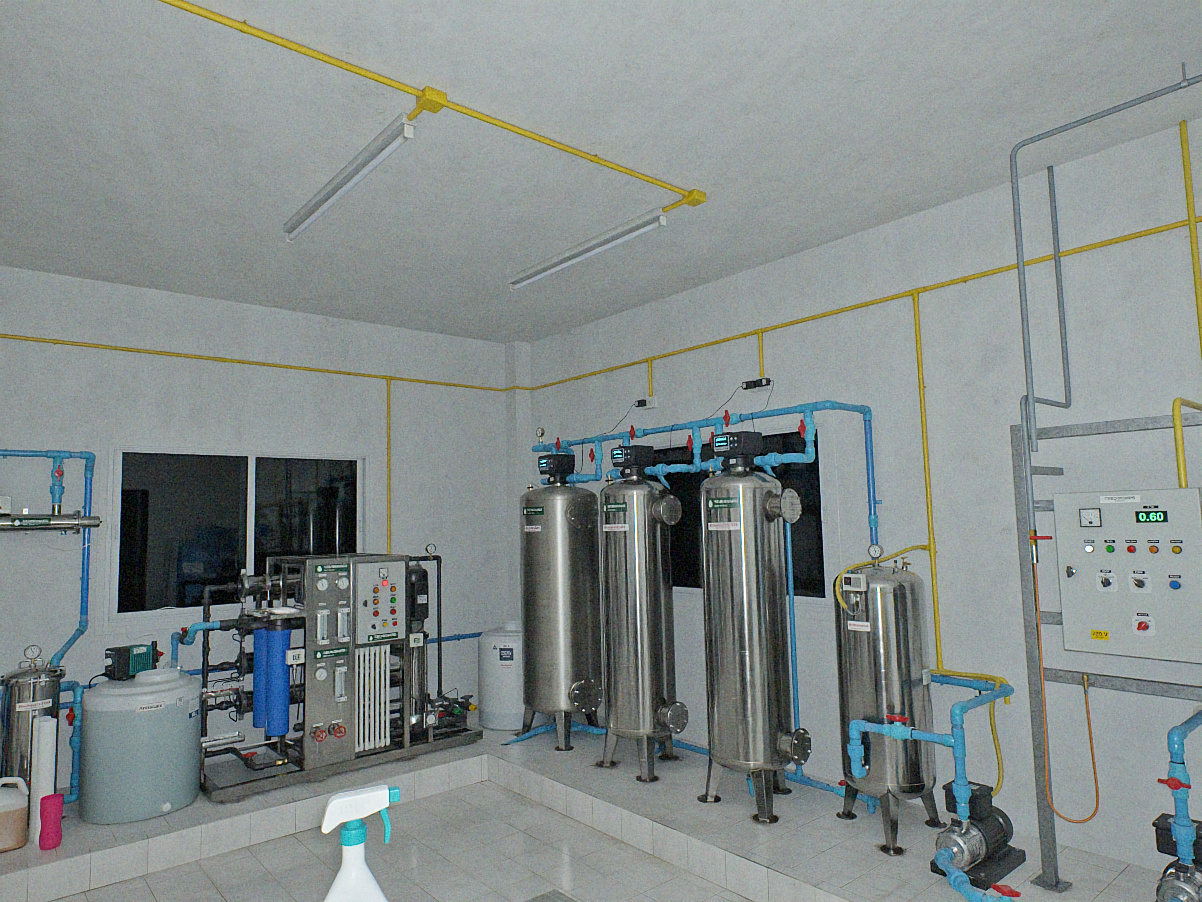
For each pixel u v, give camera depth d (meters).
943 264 3.447
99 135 2.683
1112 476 2.910
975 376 3.318
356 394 5.142
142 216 3.382
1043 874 2.679
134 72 2.320
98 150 2.788
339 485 5.068
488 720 4.854
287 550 4.818
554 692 4.449
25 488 3.946
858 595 3.120
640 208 3.424
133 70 2.310
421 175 3.050
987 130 2.798
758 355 4.230
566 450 5.355
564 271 4.263
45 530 3.868
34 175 2.971
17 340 3.976
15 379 3.957
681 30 2.182
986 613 3.245
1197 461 2.712
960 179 3.204
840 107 2.615
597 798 3.616
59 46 2.188
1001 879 2.718
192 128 2.651
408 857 3.361
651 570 3.971
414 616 4.494
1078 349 3.015
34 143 2.728
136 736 3.473
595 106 2.572
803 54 2.310
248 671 4.258
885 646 3.056
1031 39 2.263
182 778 3.602
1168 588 2.303
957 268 3.397
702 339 4.556
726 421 3.816
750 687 3.372
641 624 3.935
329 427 5.004
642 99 2.536
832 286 3.885
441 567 5.444
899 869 2.813
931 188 3.287
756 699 3.366
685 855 3.175
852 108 2.624
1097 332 2.967
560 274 4.313
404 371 5.384
